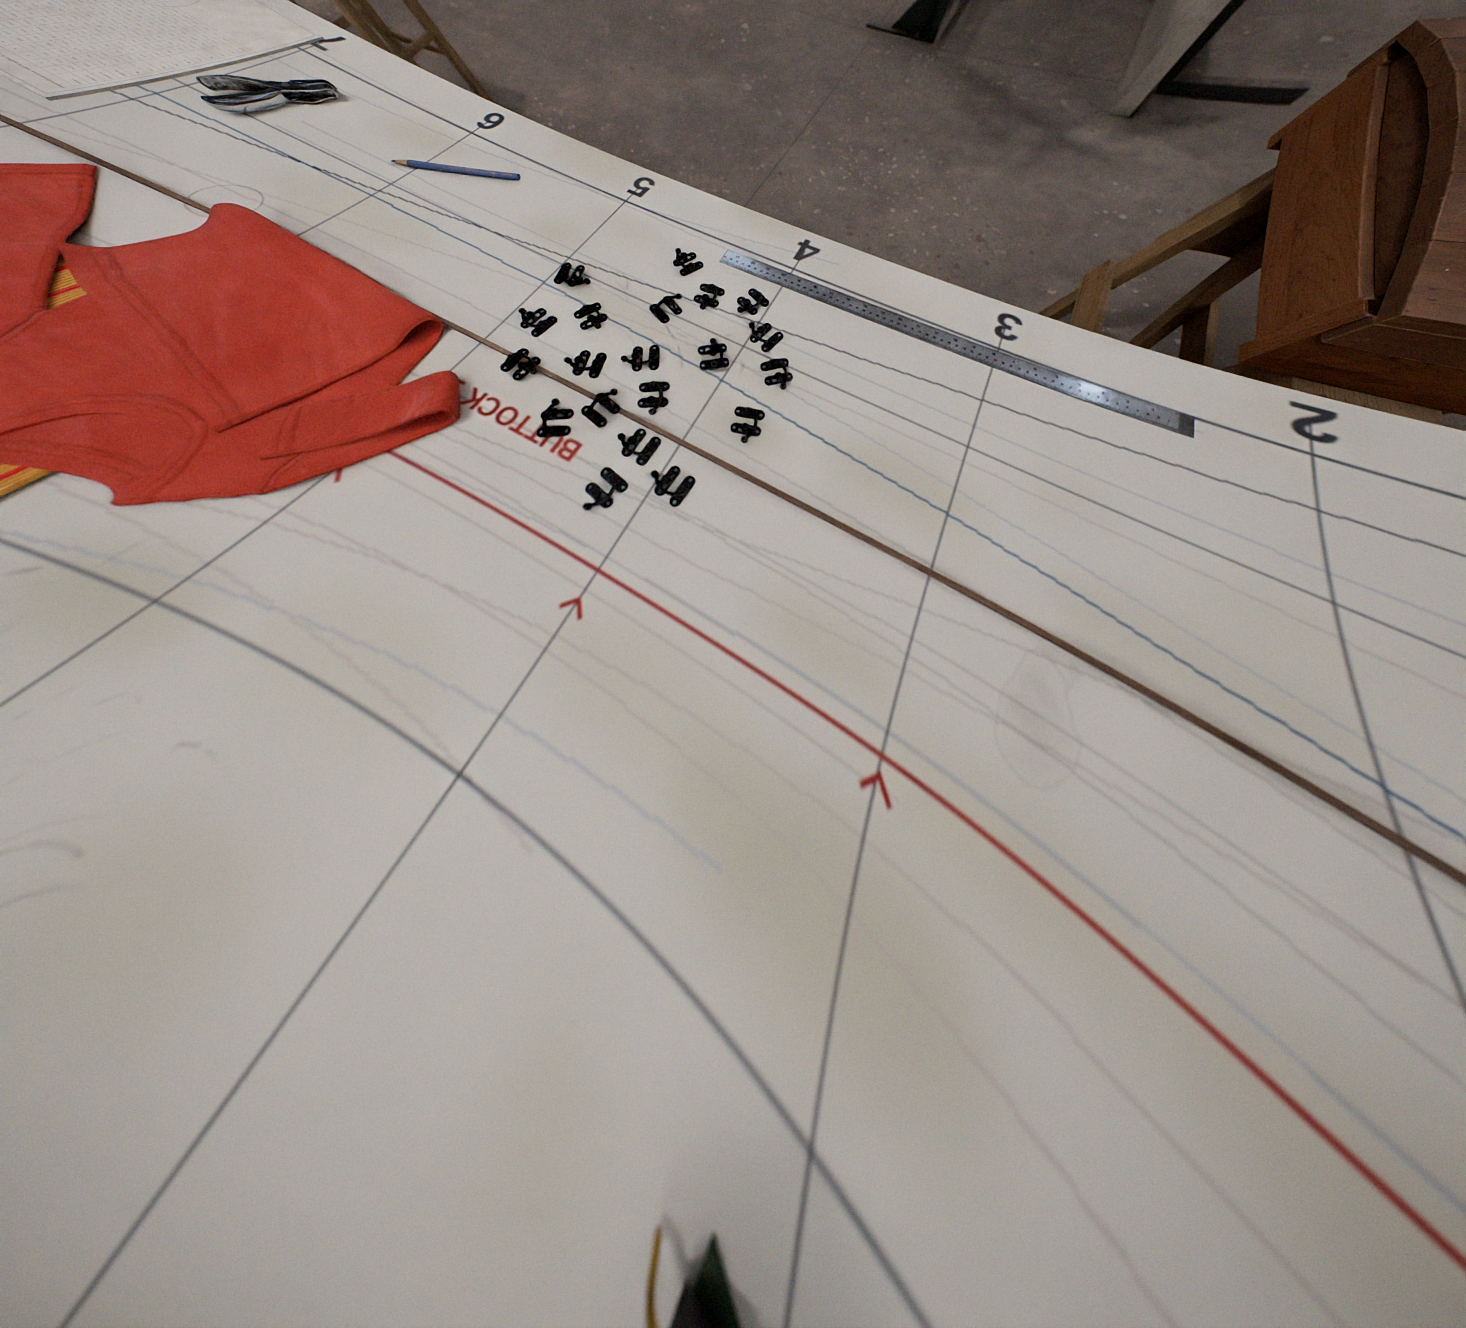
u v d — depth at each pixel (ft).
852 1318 0.787
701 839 0.938
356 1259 0.811
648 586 1.148
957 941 0.898
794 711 1.030
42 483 1.283
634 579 1.156
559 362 1.475
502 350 1.464
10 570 1.196
